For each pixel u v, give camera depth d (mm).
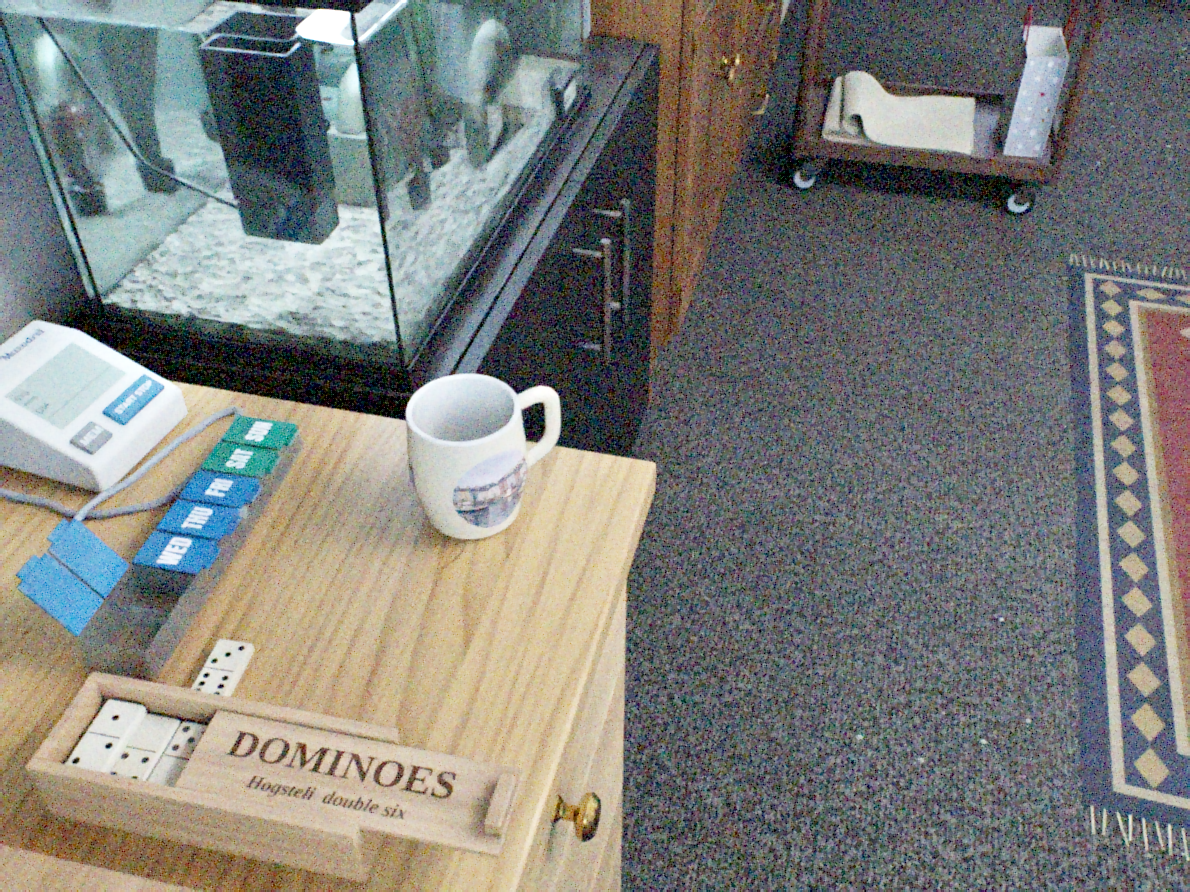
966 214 2637
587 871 1009
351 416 914
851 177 2780
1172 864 1405
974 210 2651
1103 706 1579
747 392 2131
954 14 3607
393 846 627
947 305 2349
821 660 1649
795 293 2388
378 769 612
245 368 998
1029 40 2592
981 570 1782
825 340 2258
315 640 738
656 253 1839
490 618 752
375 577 780
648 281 1778
